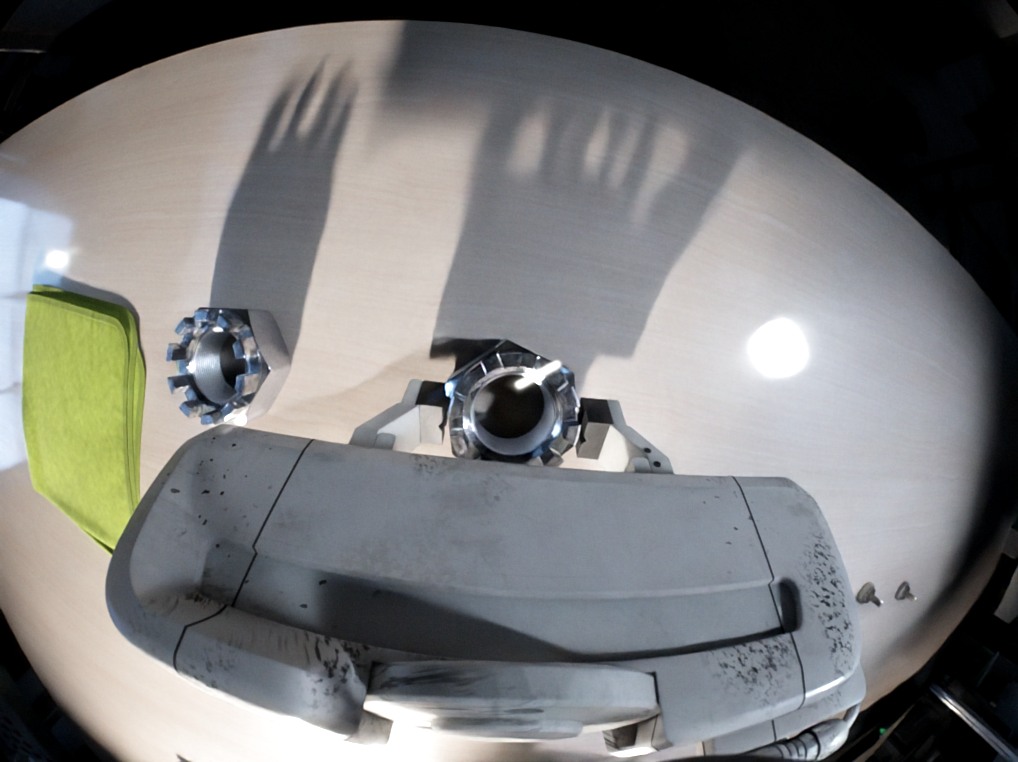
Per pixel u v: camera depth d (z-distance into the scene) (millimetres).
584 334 163
